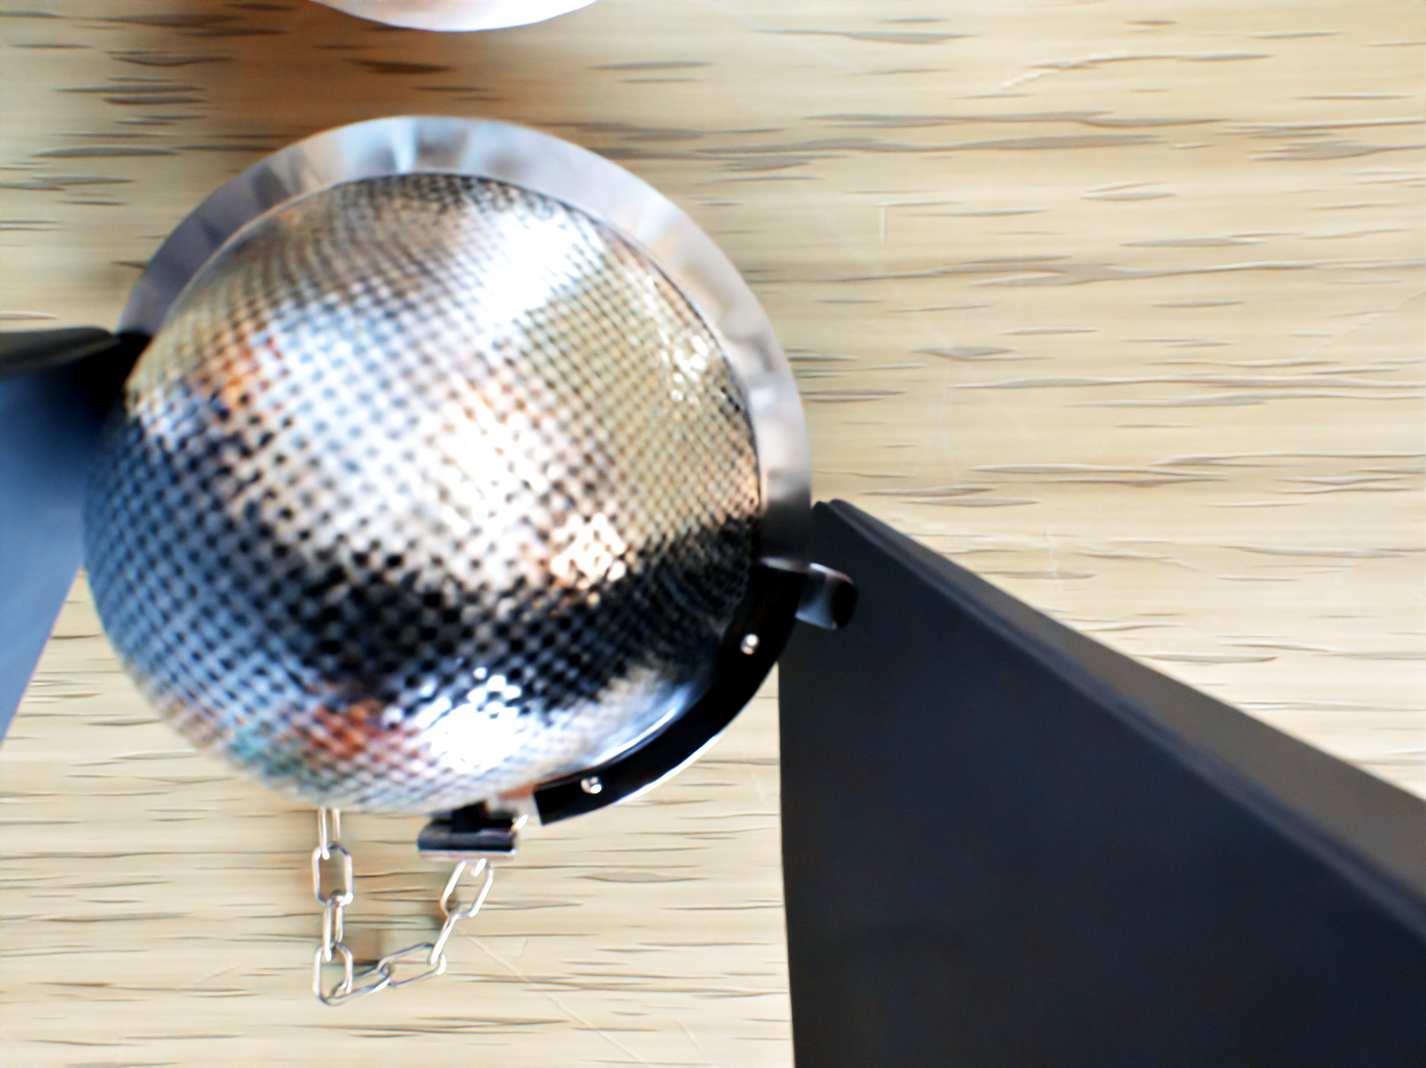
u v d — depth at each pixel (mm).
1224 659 97
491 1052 108
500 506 50
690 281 70
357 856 104
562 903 104
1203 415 92
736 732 100
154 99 88
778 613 74
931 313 91
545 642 52
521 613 51
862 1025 63
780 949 105
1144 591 95
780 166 88
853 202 89
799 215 89
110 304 92
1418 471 92
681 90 87
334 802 56
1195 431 92
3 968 107
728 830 102
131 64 88
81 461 67
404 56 87
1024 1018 50
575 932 105
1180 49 85
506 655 51
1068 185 88
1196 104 86
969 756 58
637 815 102
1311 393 91
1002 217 89
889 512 94
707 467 64
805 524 74
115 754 102
